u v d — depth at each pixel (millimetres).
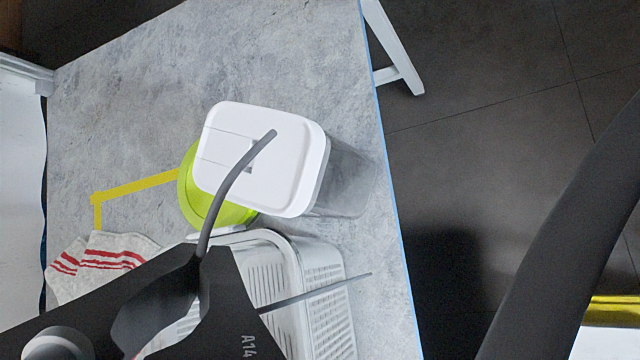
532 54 1125
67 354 96
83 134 836
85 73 858
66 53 2221
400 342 485
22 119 868
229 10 684
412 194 1233
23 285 803
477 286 1118
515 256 1084
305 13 610
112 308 128
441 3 1264
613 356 599
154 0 1925
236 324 125
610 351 601
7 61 834
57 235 835
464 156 1176
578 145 1048
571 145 1055
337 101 566
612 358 599
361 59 556
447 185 1188
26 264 825
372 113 538
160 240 696
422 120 1247
